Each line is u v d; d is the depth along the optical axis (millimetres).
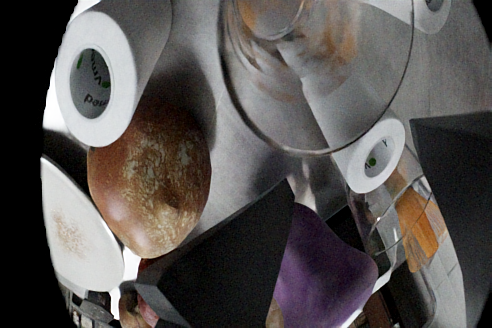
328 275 136
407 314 1285
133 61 54
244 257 82
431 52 167
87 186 144
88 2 75
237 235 82
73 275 176
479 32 83
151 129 109
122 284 238
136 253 129
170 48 120
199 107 150
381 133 105
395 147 114
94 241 166
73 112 51
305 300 141
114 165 97
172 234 126
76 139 119
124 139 100
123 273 191
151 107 118
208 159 147
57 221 133
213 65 137
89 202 131
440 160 52
